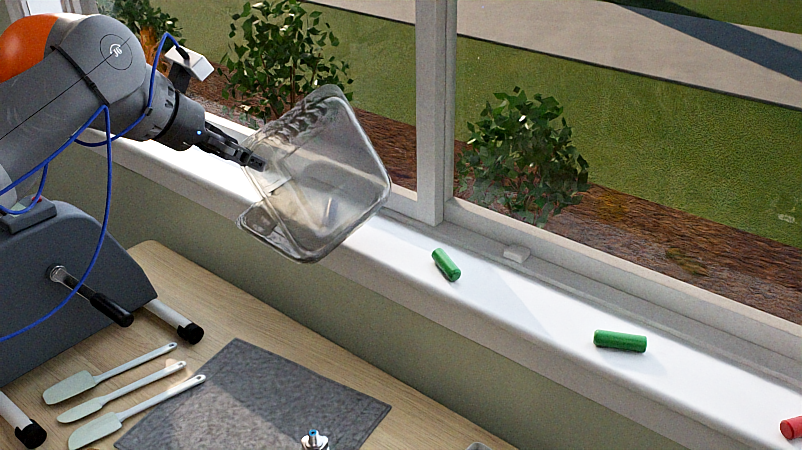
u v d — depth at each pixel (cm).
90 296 137.6
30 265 128.6
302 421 127.8
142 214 191.9
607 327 111.9
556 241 123.1
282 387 135.0
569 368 111.8
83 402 133.8
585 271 120.9
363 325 146.6
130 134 94.2
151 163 172.6
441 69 120.2
